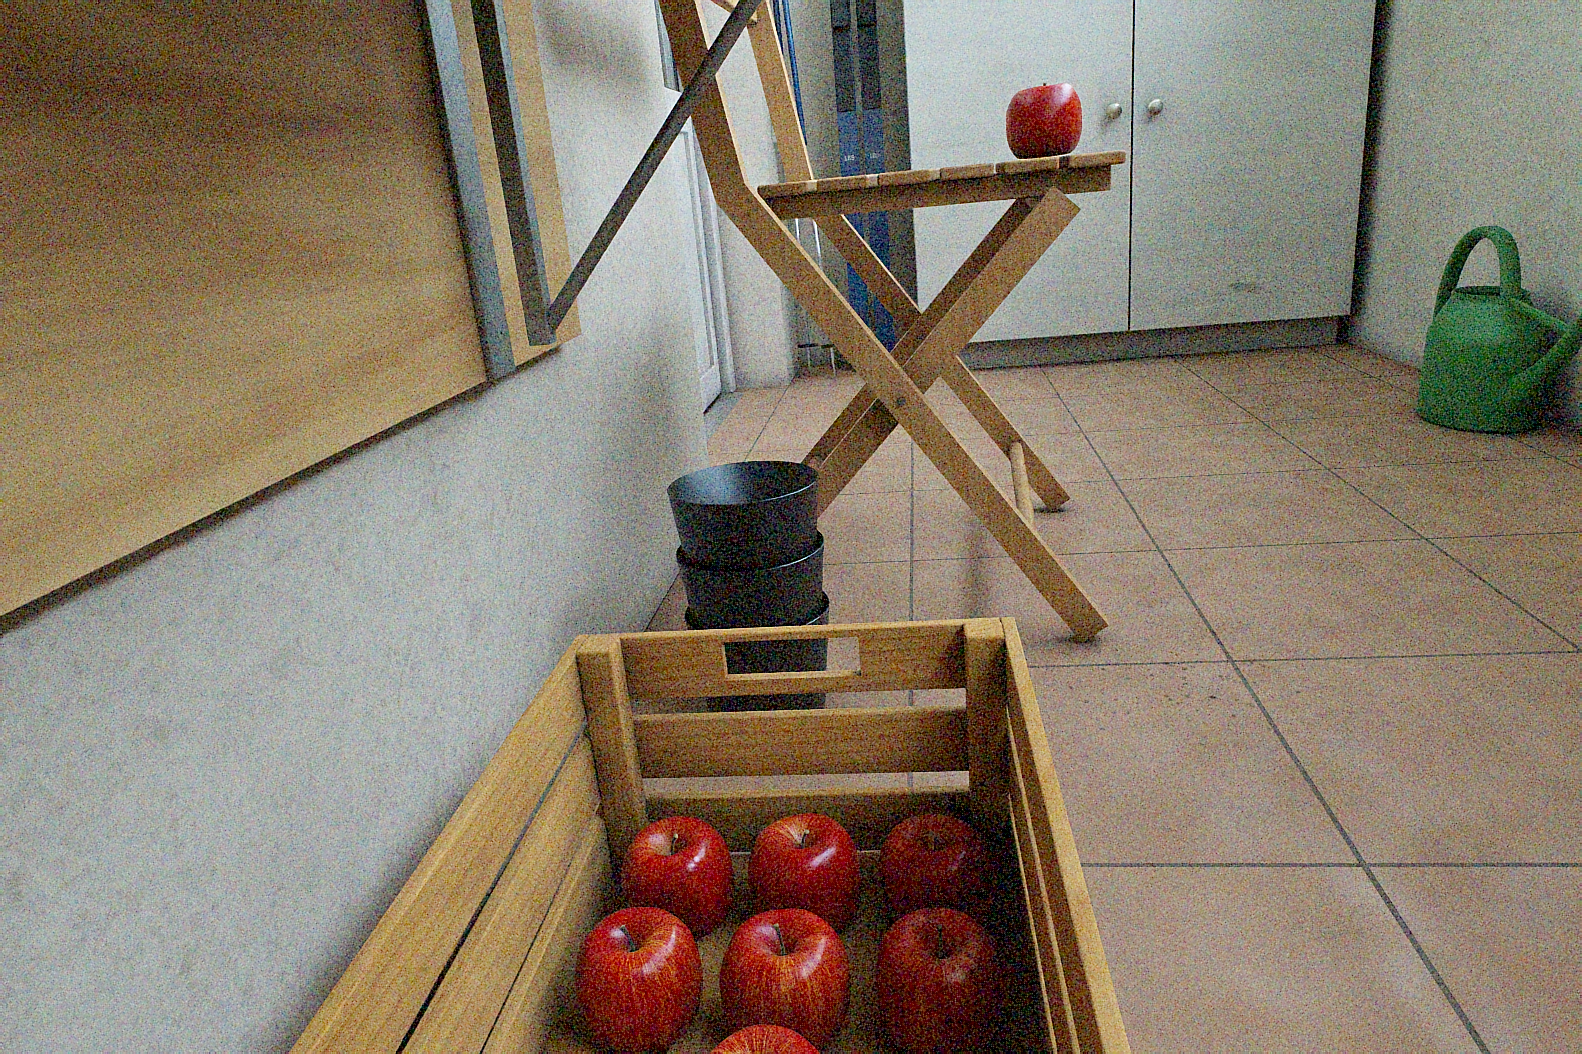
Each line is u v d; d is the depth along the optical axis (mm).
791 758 690
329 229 537
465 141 692
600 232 694
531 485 844
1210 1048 549
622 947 572
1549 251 1584
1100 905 661
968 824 639
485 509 755
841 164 2449
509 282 769
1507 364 1528
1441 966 588
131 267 401
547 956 580
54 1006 373
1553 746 781
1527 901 630
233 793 473
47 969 371
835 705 946
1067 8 2125
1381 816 721
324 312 529
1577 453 1439
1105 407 1961
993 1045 549
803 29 2462
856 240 1330
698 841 645
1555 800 720
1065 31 2140
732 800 706
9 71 351
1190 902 656
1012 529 992
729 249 2388
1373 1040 544
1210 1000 580
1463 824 704
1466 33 1789
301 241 512
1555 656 910
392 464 627
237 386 459
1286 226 2211
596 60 1076
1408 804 731
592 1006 551
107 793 401
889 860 624
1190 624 1038
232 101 465
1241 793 761
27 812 366
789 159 1312
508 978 526
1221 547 1228
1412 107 1994
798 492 823
